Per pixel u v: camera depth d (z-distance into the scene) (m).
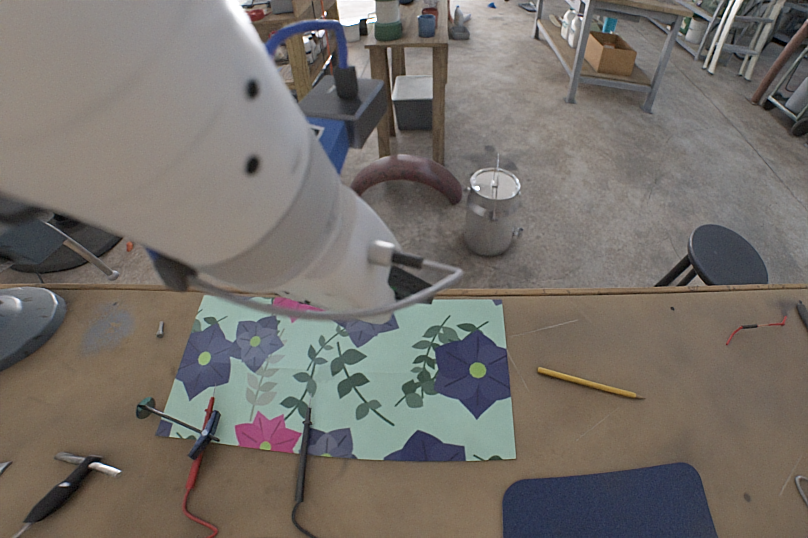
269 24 1.586
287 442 0.396
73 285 0.509
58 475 0.352
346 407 0.429
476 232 1.639
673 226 1.938
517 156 2.232
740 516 0.352
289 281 0.153
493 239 1.642
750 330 0.510
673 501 0.361
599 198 2.037
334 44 2.261
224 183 0.089
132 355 0.442
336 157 0.193
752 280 0.935
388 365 0.467
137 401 0.404
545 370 0.464
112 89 0.053
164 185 0.074
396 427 0.419
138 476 0.353
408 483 0.380
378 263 0.179
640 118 2.670
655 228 1.918
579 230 1.877
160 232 0.087
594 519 0.354
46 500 0.326
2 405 0.397
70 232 1.675
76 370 0.424
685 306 0.536
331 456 0.391
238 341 0.471
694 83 3.326
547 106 2.651
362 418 0.423
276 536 0.330
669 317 0.524
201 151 0.076
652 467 0.388
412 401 0.439
